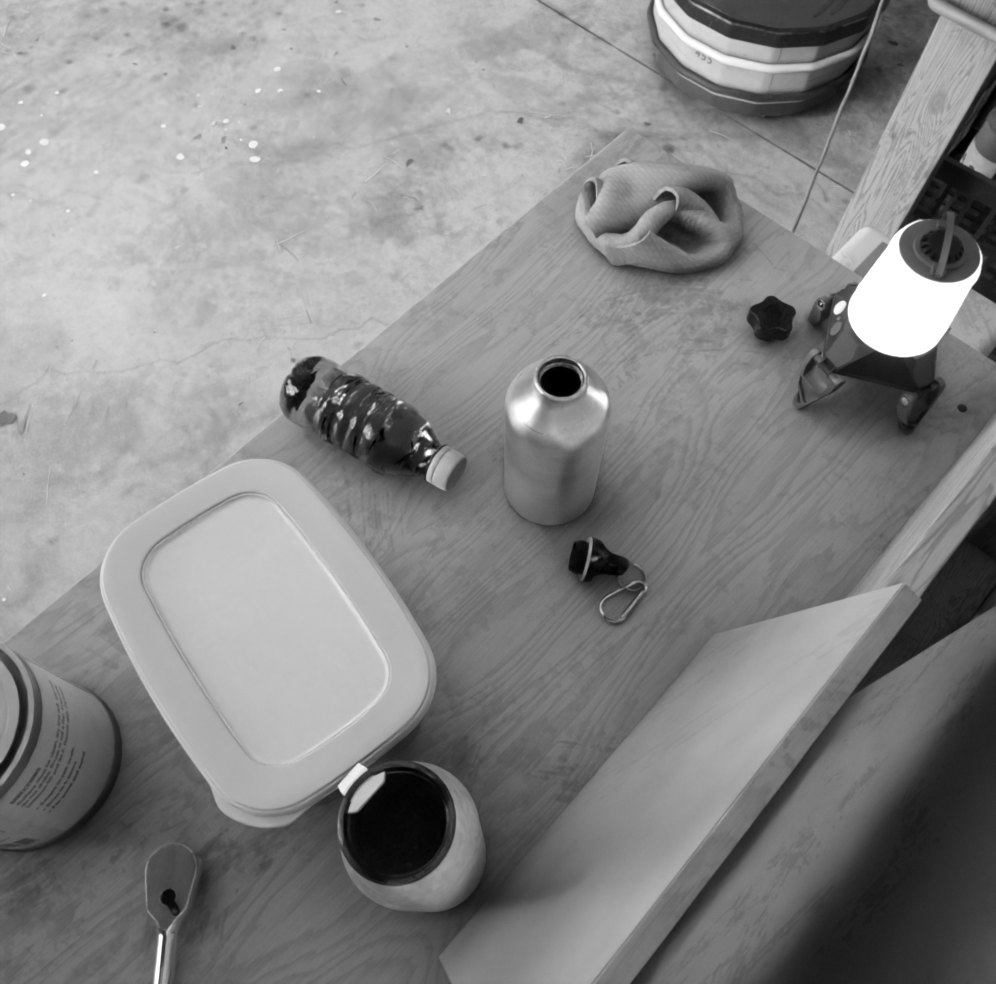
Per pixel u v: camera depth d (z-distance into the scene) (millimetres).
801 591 646
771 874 910
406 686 476
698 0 1875
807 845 867
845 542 663
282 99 2102
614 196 765
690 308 757
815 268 777
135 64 2146
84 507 1636
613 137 2057
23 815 504
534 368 568
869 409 714
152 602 497
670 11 1976
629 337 743
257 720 472
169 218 1940
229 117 2075
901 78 2150
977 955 420
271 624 495
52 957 540
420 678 477
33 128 2054
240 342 1799
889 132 1272
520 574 650
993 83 1523
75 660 620
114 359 1778
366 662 486
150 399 1738
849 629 428
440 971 538
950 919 473
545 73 2148
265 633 493
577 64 2162
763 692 454
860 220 1413
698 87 2040
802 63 1913
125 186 1979
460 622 634
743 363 733
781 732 395
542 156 2029
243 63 2155
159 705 472
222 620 496
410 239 1919
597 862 449
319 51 2175
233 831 572
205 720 467
